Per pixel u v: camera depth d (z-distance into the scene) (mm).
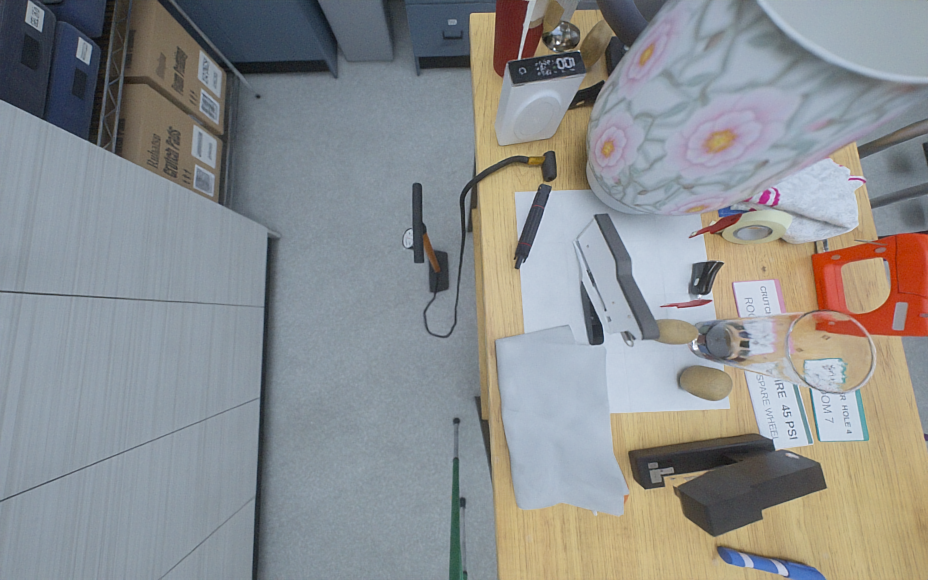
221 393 815
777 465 249
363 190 1174
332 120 1213
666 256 321
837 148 173
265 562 1000
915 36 174
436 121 1214
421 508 1024
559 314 312
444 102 1225
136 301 609
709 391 262
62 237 498
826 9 203
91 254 536
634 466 285
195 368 738
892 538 286
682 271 319
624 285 234
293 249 1142
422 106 1222
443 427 1059
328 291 1121
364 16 1058
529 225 304
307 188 1174
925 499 291
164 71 842
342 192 1173
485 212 328
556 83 254
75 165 519
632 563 283
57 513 478
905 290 253
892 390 304
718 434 298
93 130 771
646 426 299
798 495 235
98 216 549
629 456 292
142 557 600
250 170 1183
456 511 552
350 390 1074
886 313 263
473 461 1044
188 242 733
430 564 1001
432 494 1030
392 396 1072
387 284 1125
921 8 170
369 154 1194
